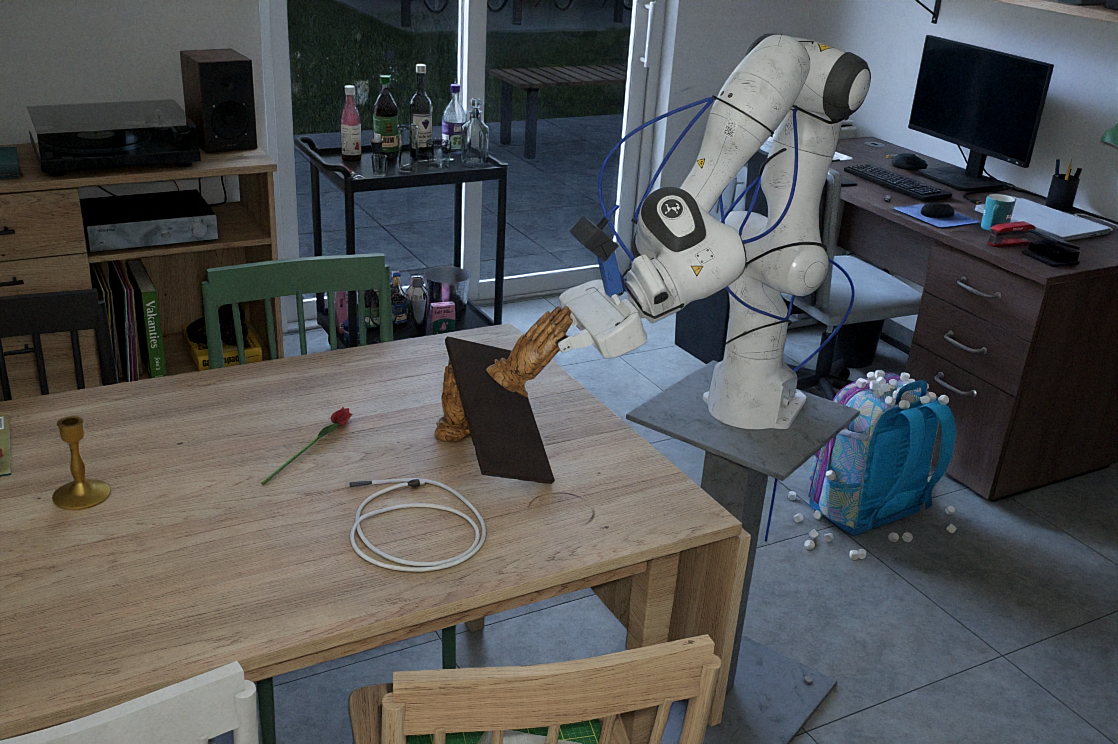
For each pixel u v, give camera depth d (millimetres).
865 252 4167
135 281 3336
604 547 1652
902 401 2918
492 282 4422
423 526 1675
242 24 3473
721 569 1809
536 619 2662
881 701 2471
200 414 1950
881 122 4229
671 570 1775
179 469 1782
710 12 4264
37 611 1447
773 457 1995
